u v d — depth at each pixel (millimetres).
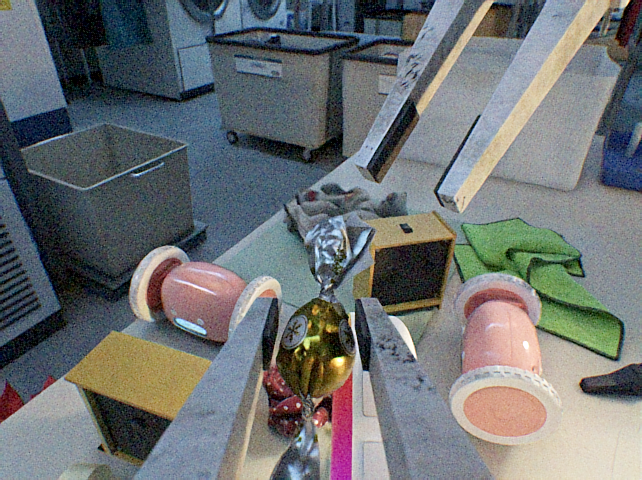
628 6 2083
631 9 1837
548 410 336
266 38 3287
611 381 413
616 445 374
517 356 359
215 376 104
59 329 1654
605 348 463
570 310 512
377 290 474
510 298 444
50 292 1568
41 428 381
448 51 176
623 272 578
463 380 349
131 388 307
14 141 1521
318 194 649
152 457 76
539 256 566
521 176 823
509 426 357
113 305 1776
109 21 3396
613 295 538
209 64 4296
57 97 2196
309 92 2677
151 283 458
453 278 563
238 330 131
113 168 2228
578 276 568
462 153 147
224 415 89
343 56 2447
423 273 476
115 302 1791
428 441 82
